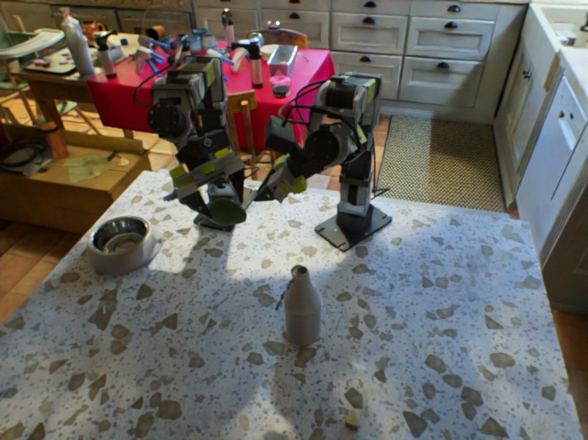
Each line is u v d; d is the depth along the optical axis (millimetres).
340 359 937
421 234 1240
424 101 3302
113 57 2391
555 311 1953
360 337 978
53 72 2229
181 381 903
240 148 2220
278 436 814
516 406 851
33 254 2290
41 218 2267
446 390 879
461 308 1036
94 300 1073
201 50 2493
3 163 2096
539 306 1037
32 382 907
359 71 3301
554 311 1953
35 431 829
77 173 2050
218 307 1050
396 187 2690
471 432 814
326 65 2409
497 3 2778
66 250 2311
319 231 1254
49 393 888
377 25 3039
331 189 2694
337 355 944
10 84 2637
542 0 2652
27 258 2269
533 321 1004
